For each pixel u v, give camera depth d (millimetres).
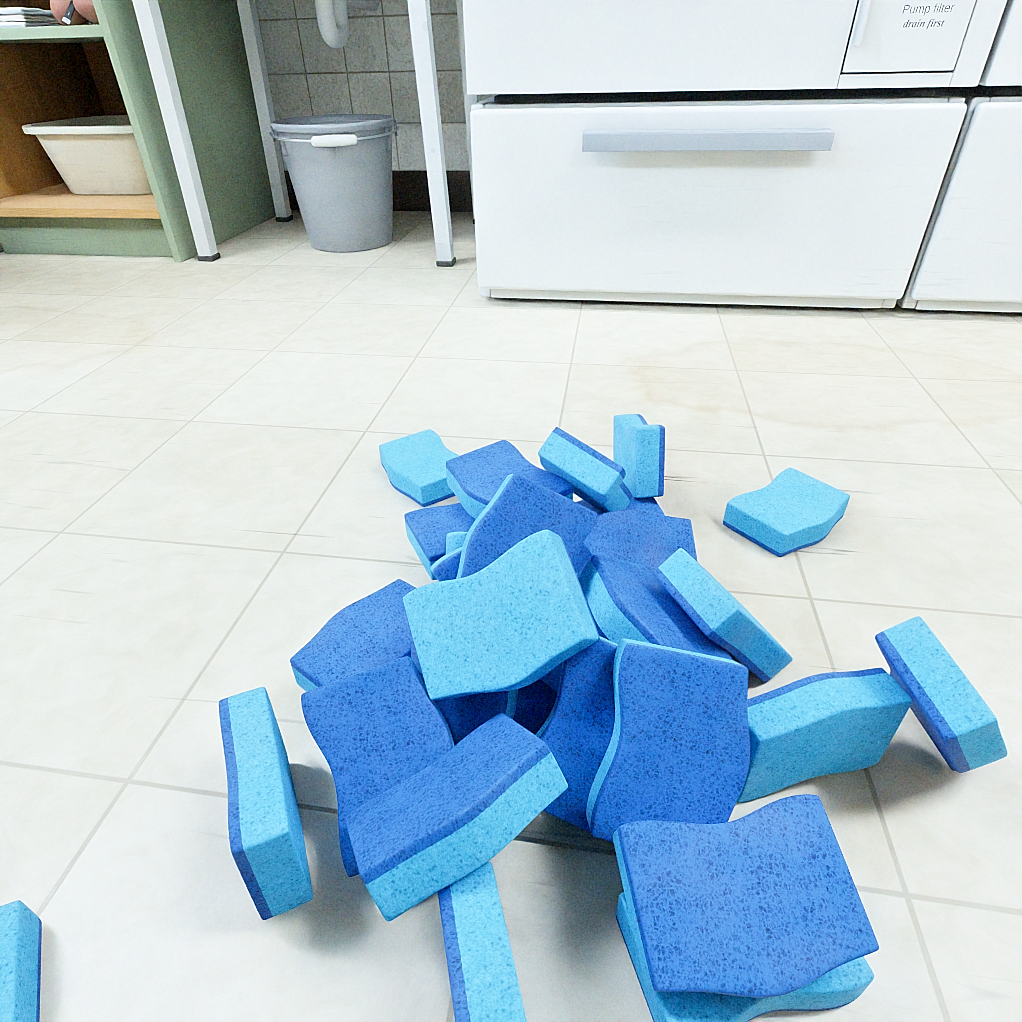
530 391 847
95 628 514
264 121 1585
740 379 863
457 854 280
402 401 832
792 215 961
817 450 710
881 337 972
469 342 992
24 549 598
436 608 369
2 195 1493
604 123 930
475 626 357
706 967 269
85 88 1700
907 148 891
